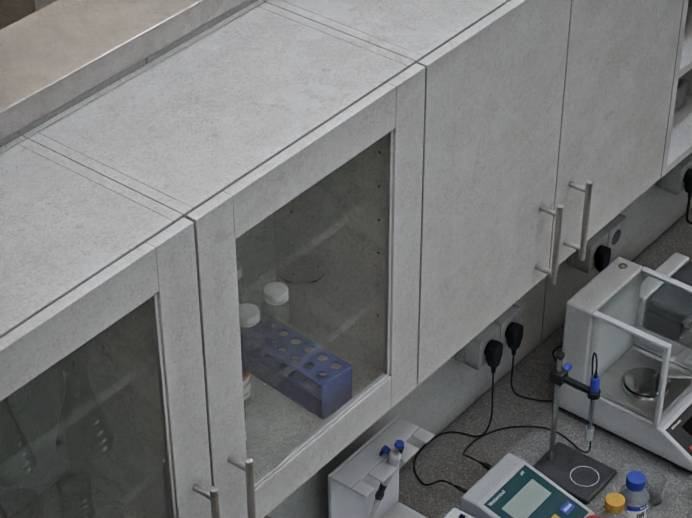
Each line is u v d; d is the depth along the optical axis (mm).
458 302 2903
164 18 2529
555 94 2892
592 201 3177
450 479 3682
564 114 2948
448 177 2709
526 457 3735
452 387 3766
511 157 2853
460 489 3594
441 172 2685
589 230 3217
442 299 2852
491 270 2955
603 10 2914
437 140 2637
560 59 2858
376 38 2588
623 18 2987
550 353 4012
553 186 3022
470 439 3780
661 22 3117
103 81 2467
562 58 2862
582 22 2870
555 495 3578
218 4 2607
